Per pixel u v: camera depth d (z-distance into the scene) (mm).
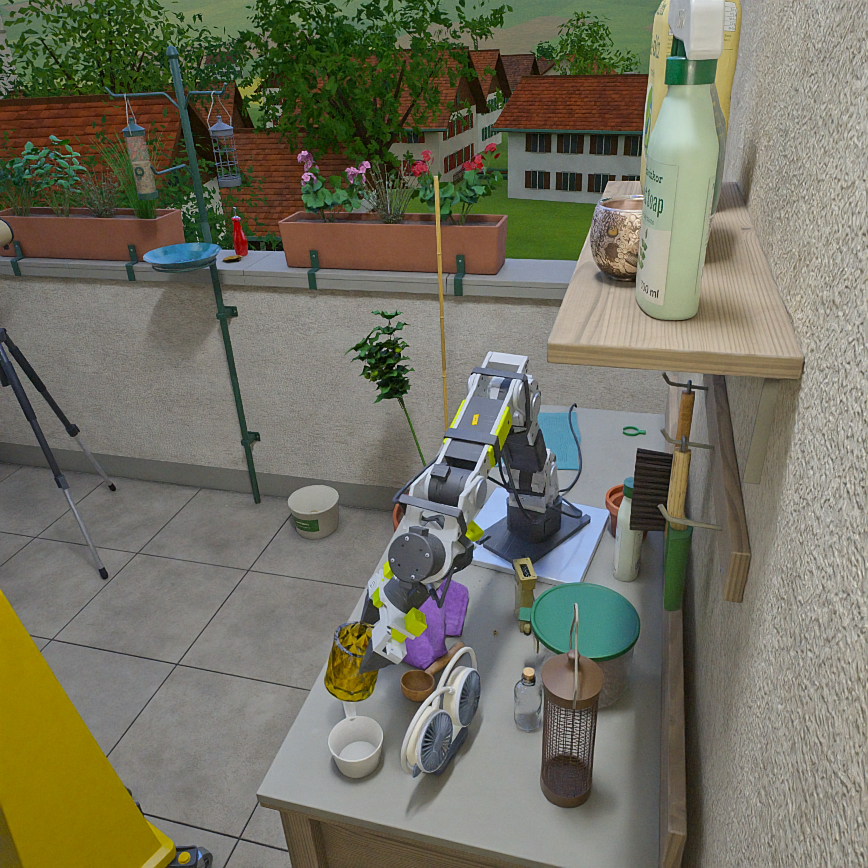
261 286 2764
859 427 400
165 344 3012
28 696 1382
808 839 423
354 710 1058
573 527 1445
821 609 441
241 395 3031
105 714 2233
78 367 3197
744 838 602
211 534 3018
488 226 2445
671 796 847
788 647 514
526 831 933
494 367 1141
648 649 1191
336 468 3078
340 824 978
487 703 1111
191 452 3254
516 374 1096
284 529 3027
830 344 477
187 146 2506
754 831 567
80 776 1498
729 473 812
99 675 2372
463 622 1257
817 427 491
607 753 1026
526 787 986
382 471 3021
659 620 1247
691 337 583
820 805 406
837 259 480
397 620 976
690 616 1191
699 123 552
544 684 881
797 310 589
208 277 2772
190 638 2500
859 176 447
